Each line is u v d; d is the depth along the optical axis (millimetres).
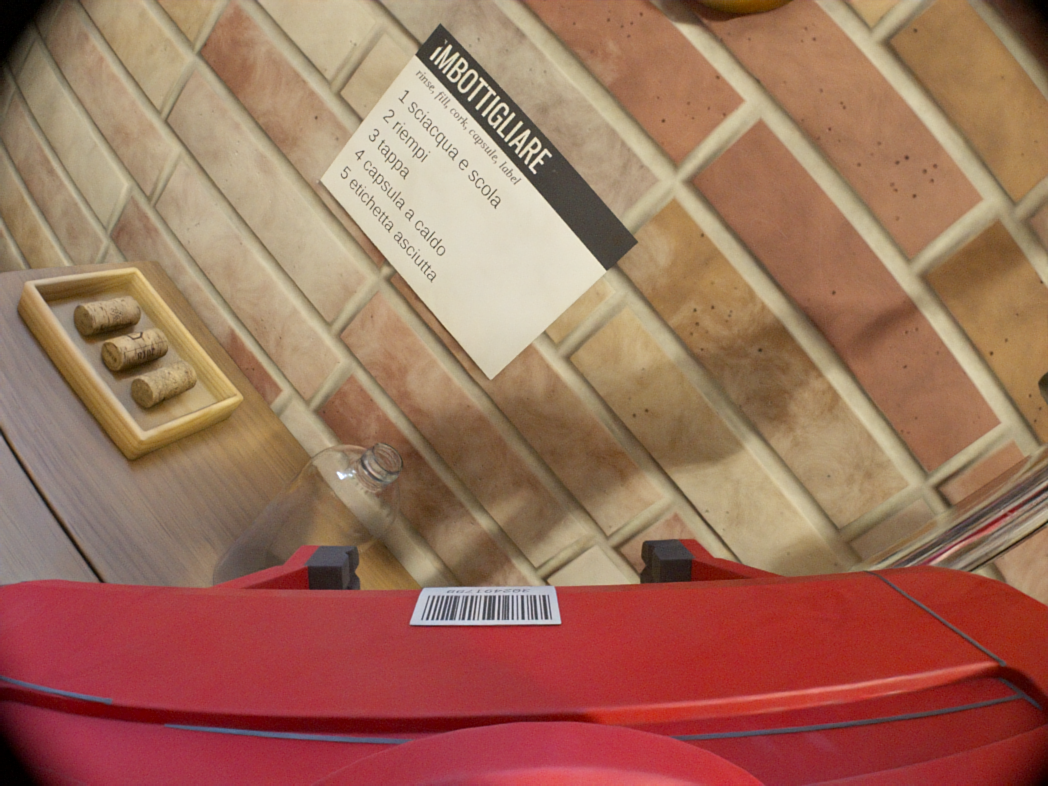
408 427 465
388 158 404
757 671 73
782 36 313
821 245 336
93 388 349
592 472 422
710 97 333
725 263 357
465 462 453
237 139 444
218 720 62
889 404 346
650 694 69
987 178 299
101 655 71
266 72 420
